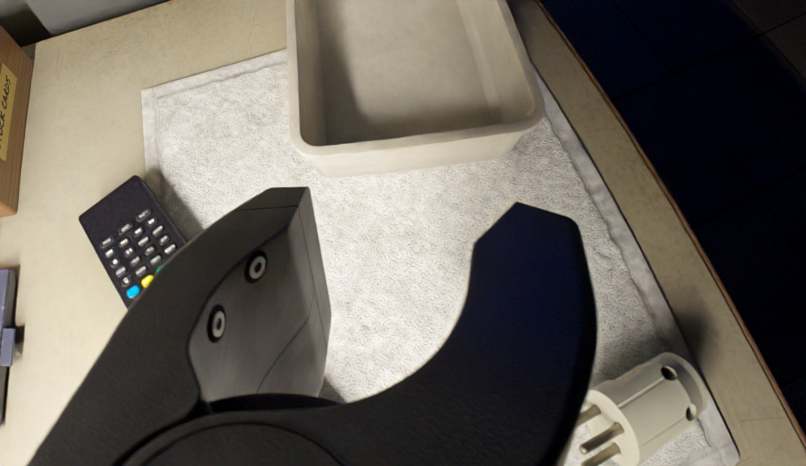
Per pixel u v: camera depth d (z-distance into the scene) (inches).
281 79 14.09
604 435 5.65
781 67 34.02
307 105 11.95
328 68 13.65
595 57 42.30
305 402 3.06
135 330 3.50
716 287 7.18
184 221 12.02
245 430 2.52
